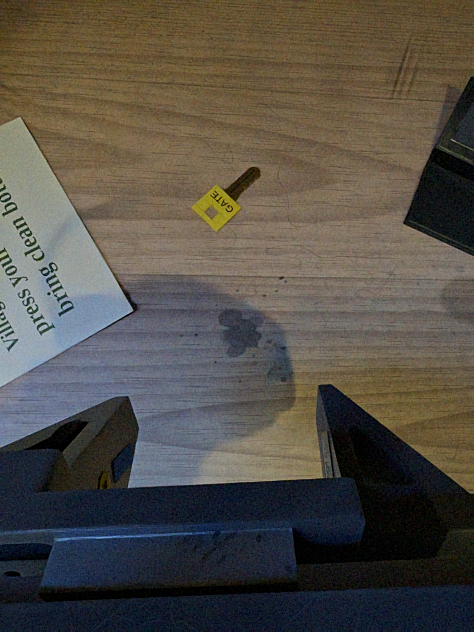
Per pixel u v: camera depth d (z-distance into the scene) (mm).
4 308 241
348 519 66
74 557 66
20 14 277
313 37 297
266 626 55
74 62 275
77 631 56
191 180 269
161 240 260
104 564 65
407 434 255
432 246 278
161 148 270
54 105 268
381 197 281
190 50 285
